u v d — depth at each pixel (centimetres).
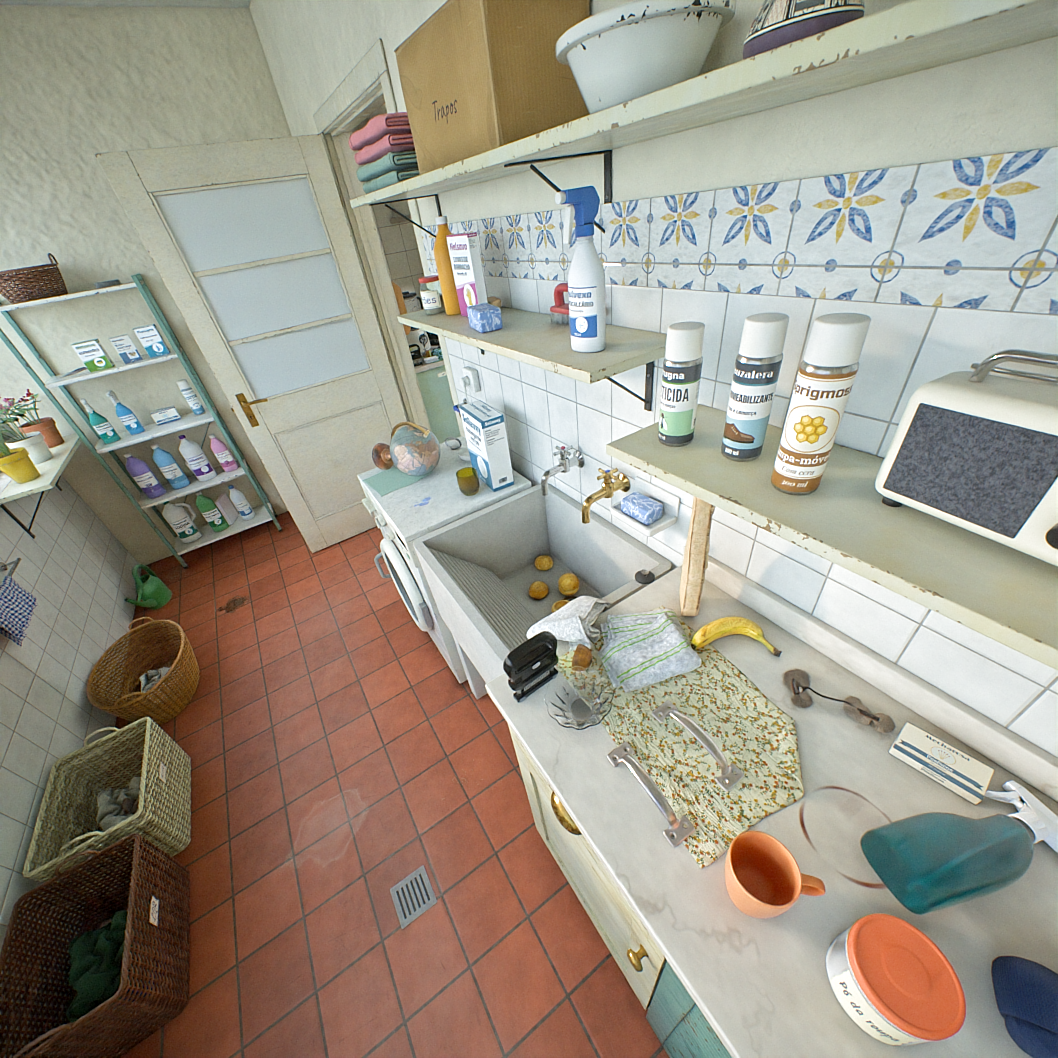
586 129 56.8
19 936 123.0
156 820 148.1
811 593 86.3
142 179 181.3
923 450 49.8
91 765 169.0
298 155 202.5
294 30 186.7
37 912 129.8
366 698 200.8
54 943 130.3
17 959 119.6
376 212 289.3
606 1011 114.8
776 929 57.2
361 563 282.0
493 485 159.9
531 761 96.6
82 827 158.2
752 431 66.3
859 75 44.0
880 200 54.4
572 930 128.3
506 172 98.0
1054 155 42.6
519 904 134.7
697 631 95.9
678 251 79.7
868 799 67.2
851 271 59.7
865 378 63.7
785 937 56.5
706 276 77.2
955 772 66.7
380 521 169.7
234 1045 119.0
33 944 124.9
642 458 75.0
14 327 229.2
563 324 107.2
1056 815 62.6
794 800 68.3
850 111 54.3
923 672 74.2
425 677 205.6
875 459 65.5
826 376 51.1
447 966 125.8
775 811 67.5
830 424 54.4
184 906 142.7
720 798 69.9
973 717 68.7
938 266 52.5
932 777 67.9
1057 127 42.7
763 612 96.0
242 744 190.7
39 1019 117.4
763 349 59.5
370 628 235.4
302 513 280.6
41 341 238.1
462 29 72.4
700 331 65.5
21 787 148.1
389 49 132.9
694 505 83.9
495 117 74.9
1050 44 41.1
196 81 224.5
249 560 301.7
